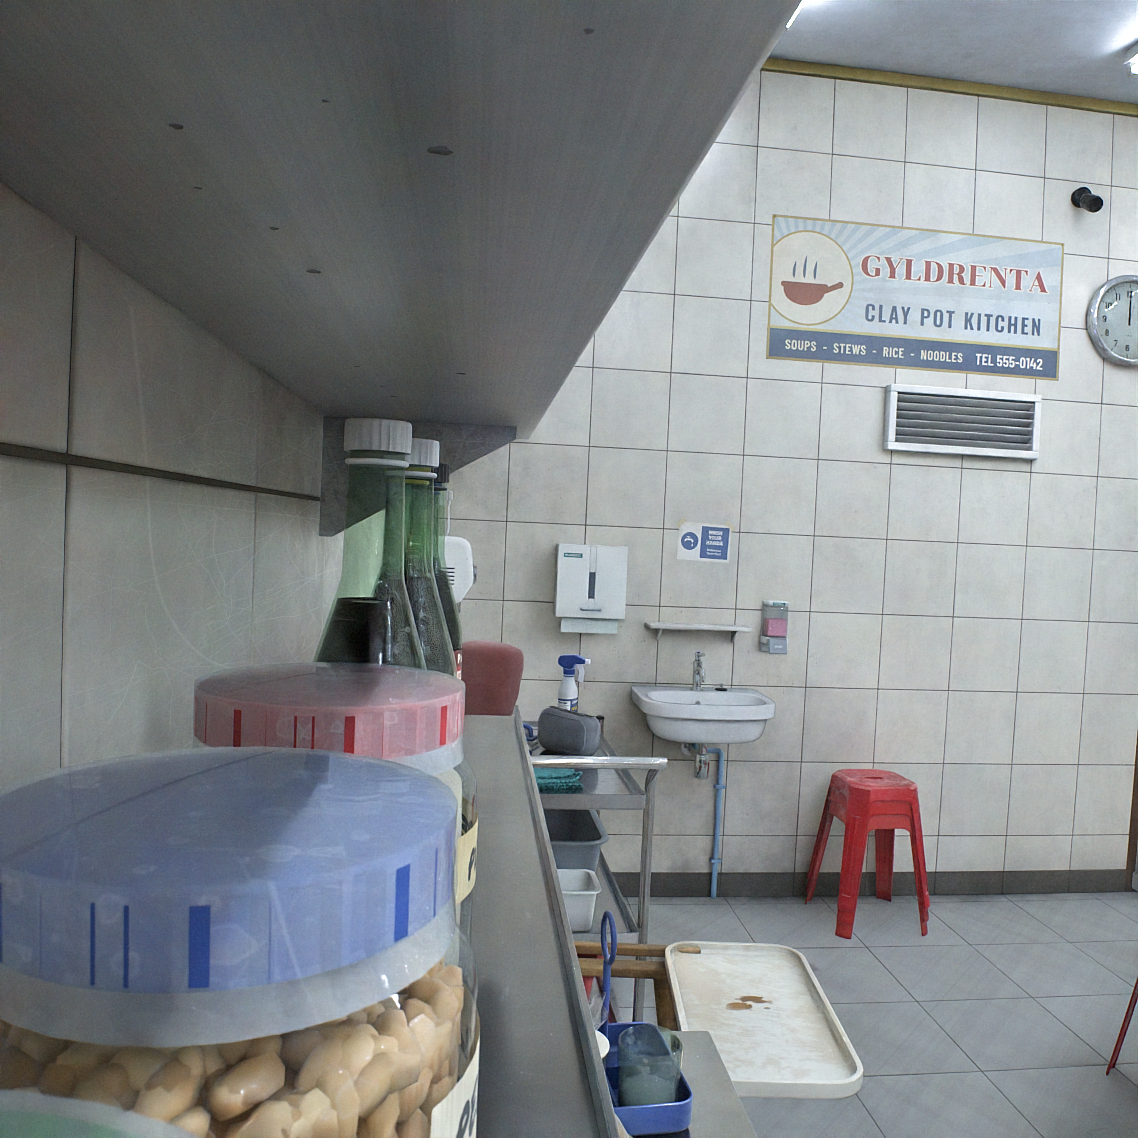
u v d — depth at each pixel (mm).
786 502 3736
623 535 3673
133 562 416
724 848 3768
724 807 3763
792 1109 2358
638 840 3729
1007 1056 2635
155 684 452
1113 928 3574
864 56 3589
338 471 881
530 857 593
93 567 371
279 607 740
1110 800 3941
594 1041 358
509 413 796
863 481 3767
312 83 203
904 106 3723
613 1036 1067
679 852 3749
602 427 3647
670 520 3690
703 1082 1018
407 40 183
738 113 3653
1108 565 3896
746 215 3673
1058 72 3605
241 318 454
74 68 198
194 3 171
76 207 292
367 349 524
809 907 3702
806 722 3782
